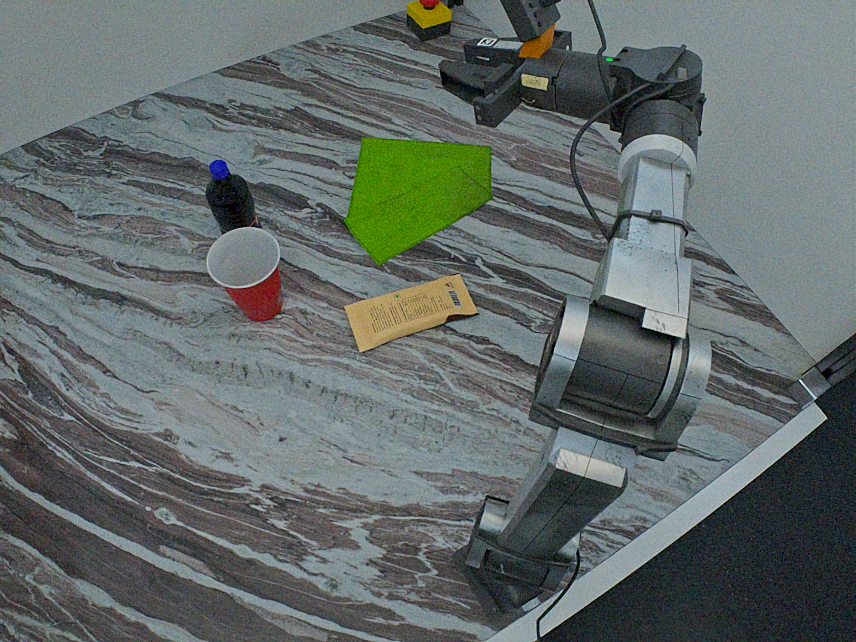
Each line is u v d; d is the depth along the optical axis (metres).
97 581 0.636
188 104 1.041
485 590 0.648
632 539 0.684
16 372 0.763
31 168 0.955
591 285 0.866
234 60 1.096
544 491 0.380
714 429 0.757
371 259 0.876
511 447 0.738
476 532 0.520
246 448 0.726
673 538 0.688
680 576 1.380
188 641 0.610
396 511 0.694
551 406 0.354
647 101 0.441
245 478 0.706
